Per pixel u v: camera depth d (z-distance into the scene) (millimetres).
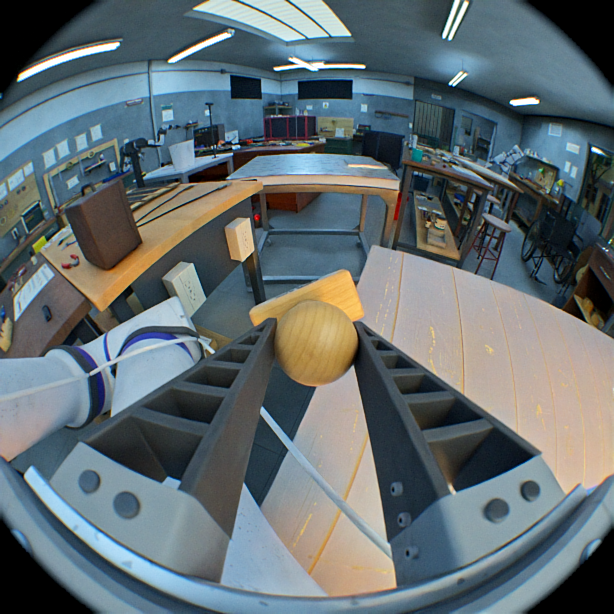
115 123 1544
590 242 1287
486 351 337
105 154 1674
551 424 207
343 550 151
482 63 1193
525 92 1260
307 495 205
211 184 752
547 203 2044
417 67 2449
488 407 263
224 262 674
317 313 77
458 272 503
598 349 282
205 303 1511
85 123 1120
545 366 293
